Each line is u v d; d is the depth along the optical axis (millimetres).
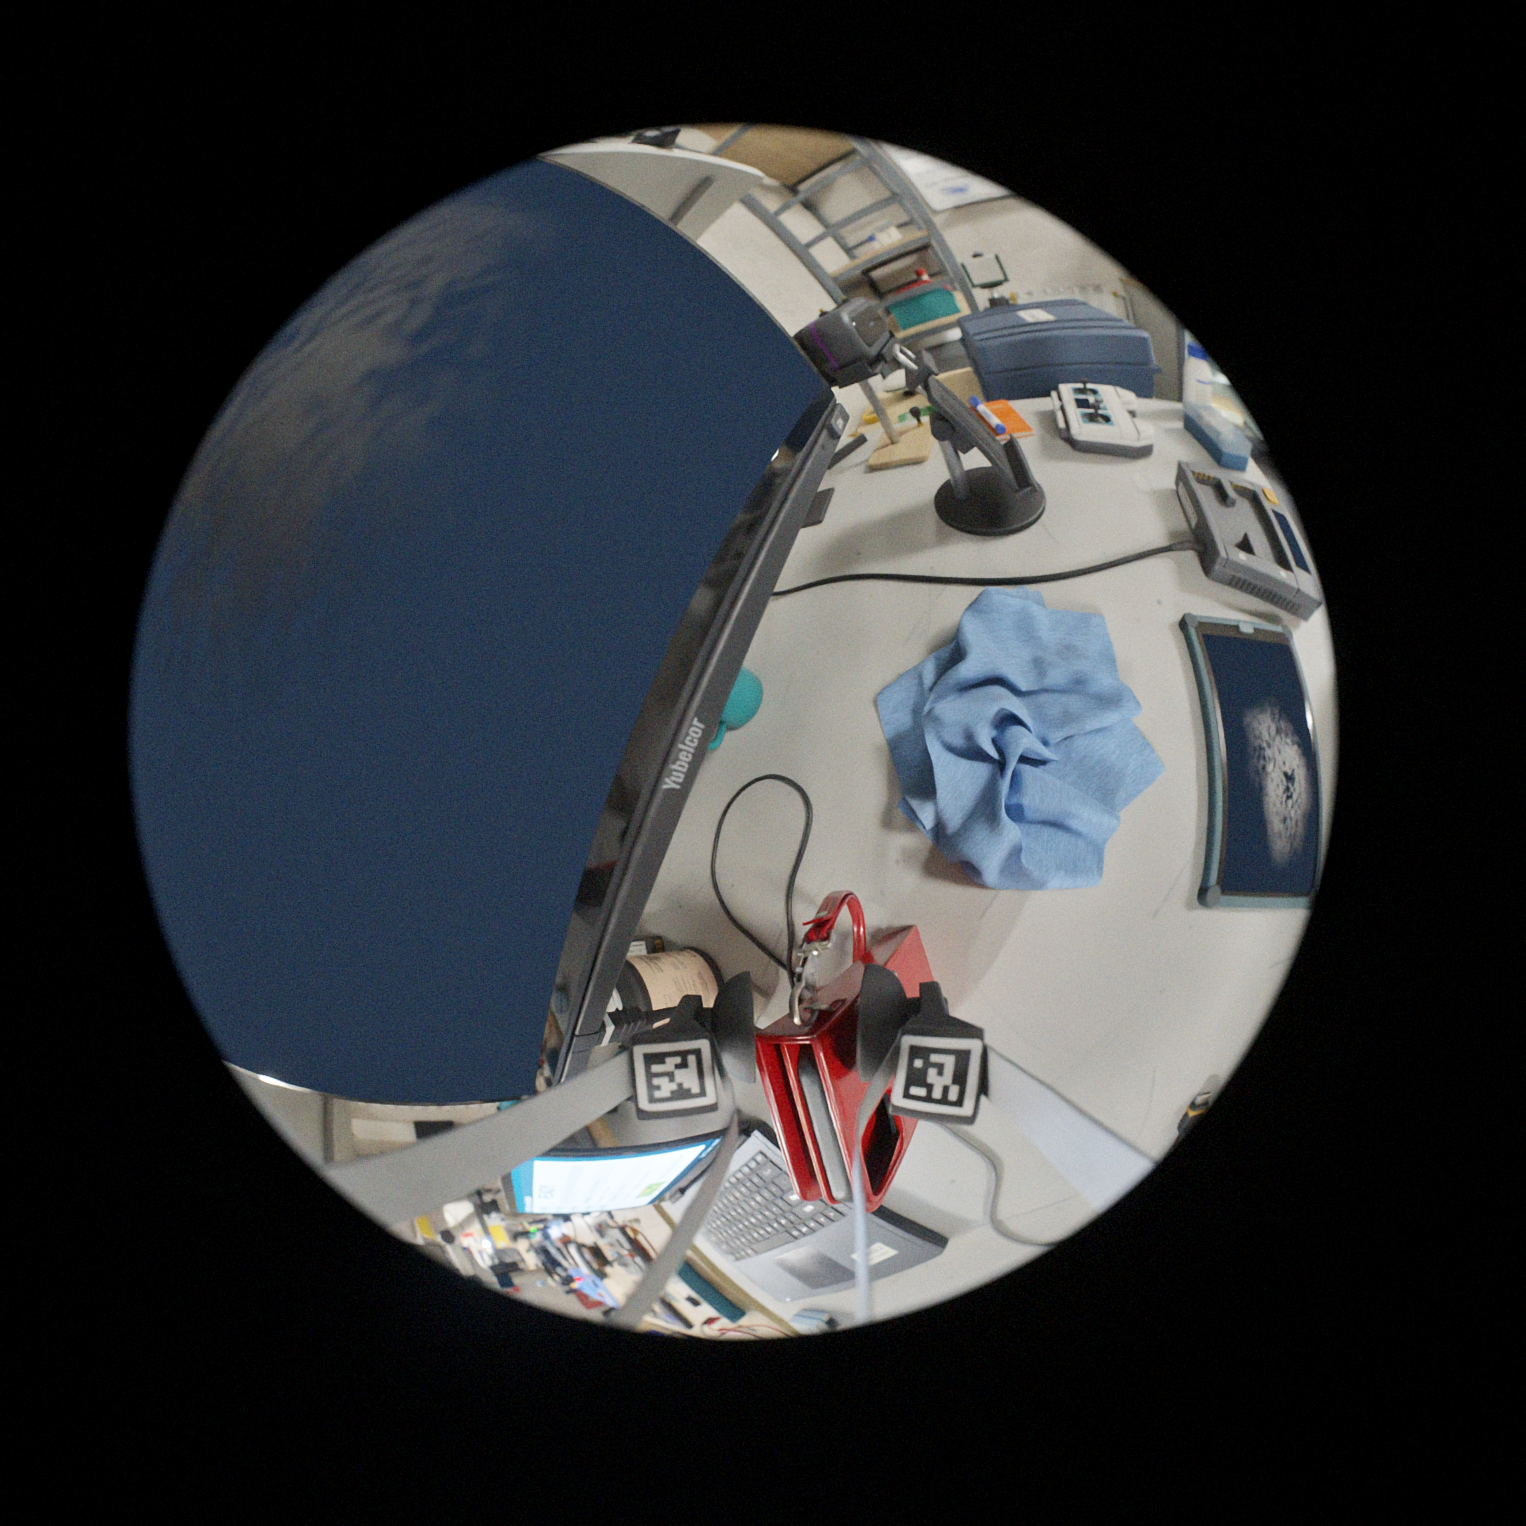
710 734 85
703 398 55
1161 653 76
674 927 314
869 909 191
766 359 60
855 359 164
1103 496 102
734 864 291
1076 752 121
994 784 142
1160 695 77
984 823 138
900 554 266
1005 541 183
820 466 91
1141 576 86
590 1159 73
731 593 80
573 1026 71
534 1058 59
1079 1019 57
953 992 125
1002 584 182
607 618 59
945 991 129
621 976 199
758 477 74
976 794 153
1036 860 113
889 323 497
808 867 238
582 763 62
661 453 54
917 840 187
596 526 52
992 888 138
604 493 50
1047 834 121
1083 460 111
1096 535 114
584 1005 73
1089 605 124
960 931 141
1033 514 153
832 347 158
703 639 76
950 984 129
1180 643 63
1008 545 180
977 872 135
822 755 266
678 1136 174
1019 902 122
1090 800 99
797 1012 64
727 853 301
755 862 275
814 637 315
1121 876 77
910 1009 56
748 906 262
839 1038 60
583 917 68
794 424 77
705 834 331
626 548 57
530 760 54
